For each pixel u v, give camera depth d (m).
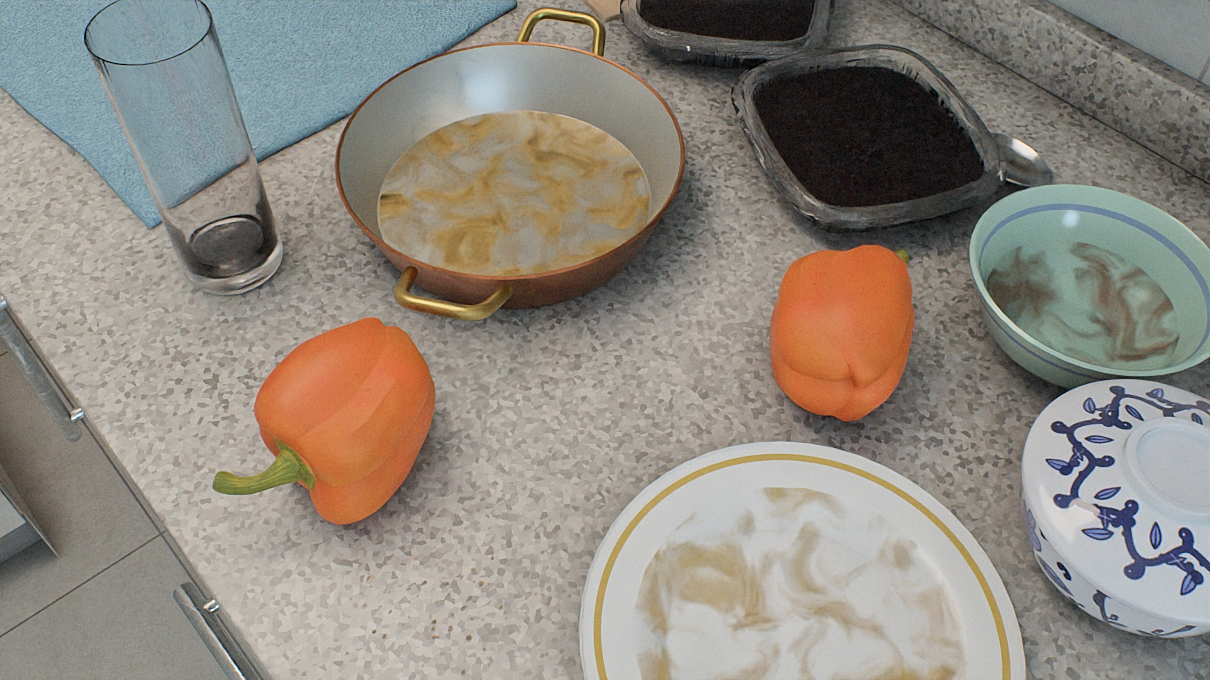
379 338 0.508
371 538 0.518
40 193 0.662
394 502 0.531
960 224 0.657
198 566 0.508
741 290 0.621
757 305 0.614
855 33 0.776
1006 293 0.599
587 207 0.654
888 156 0.662
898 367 0.529
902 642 0.484
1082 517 0.456
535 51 0.691
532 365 0.585
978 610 0.479
